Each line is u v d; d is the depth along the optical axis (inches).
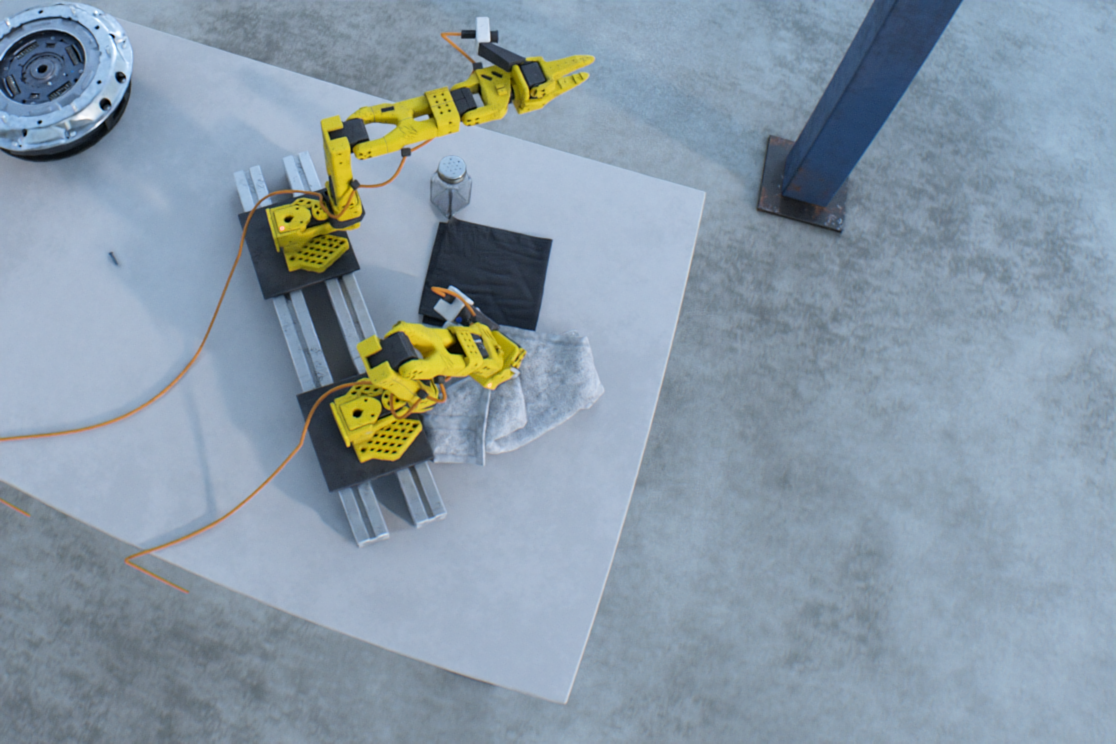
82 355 49.86
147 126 59.31
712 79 96.93
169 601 66.31
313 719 60.58
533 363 48.10
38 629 64.26
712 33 100.68
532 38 100.72
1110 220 83.82
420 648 40.18
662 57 98.84
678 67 97.99
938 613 62.43
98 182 56.79
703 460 72.72
